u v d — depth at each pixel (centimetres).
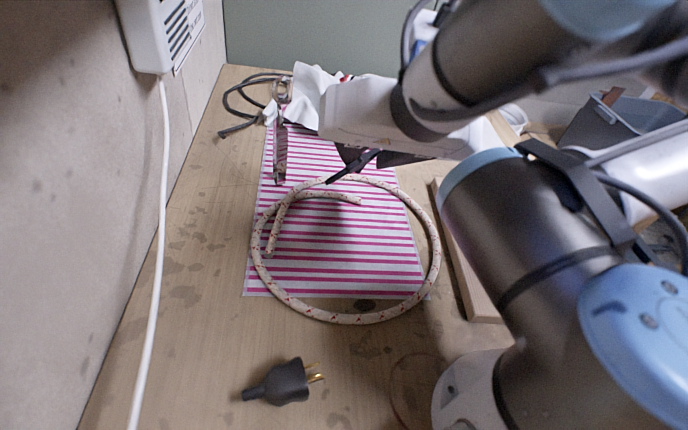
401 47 25.1
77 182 25.3
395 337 36.3
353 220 46.9
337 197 48.7
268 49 76.4
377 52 78.5
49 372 23.5
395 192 51.5
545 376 20.7
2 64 18.2
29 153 20.5
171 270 37.5
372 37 76.1
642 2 12.0
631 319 16.9
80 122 25.3
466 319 39.2
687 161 24.9
